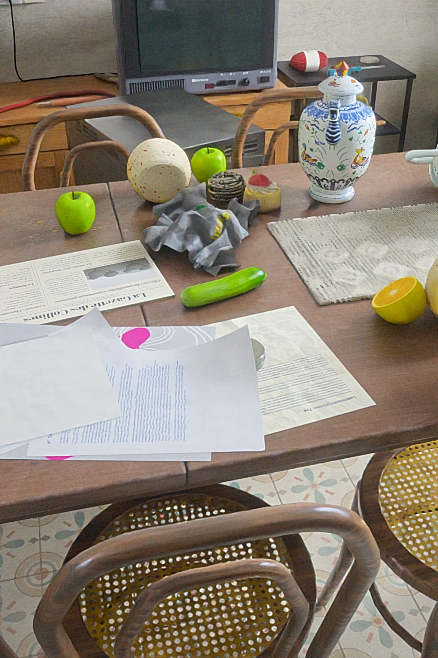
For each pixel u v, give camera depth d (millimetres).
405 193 1480
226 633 979
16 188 2526
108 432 883
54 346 1034
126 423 896
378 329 1066
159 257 1259
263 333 1059
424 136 3354
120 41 2332
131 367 989
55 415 908
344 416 905
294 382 962
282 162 2716
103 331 1062
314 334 1056
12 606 1519
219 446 861
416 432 892
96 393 942
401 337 1048
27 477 822
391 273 1200
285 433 880
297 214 1399
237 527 613
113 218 1392
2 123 2364
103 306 1118
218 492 1191
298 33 2928
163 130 1939
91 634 978
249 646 962
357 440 874
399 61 3106
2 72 2733
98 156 2016
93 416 905
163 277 1191
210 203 1446
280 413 910
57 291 1157
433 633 1022
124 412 913
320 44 2977
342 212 1405
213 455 850
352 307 1117
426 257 1242
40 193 1498
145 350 1026
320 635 892
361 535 668
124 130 1943
